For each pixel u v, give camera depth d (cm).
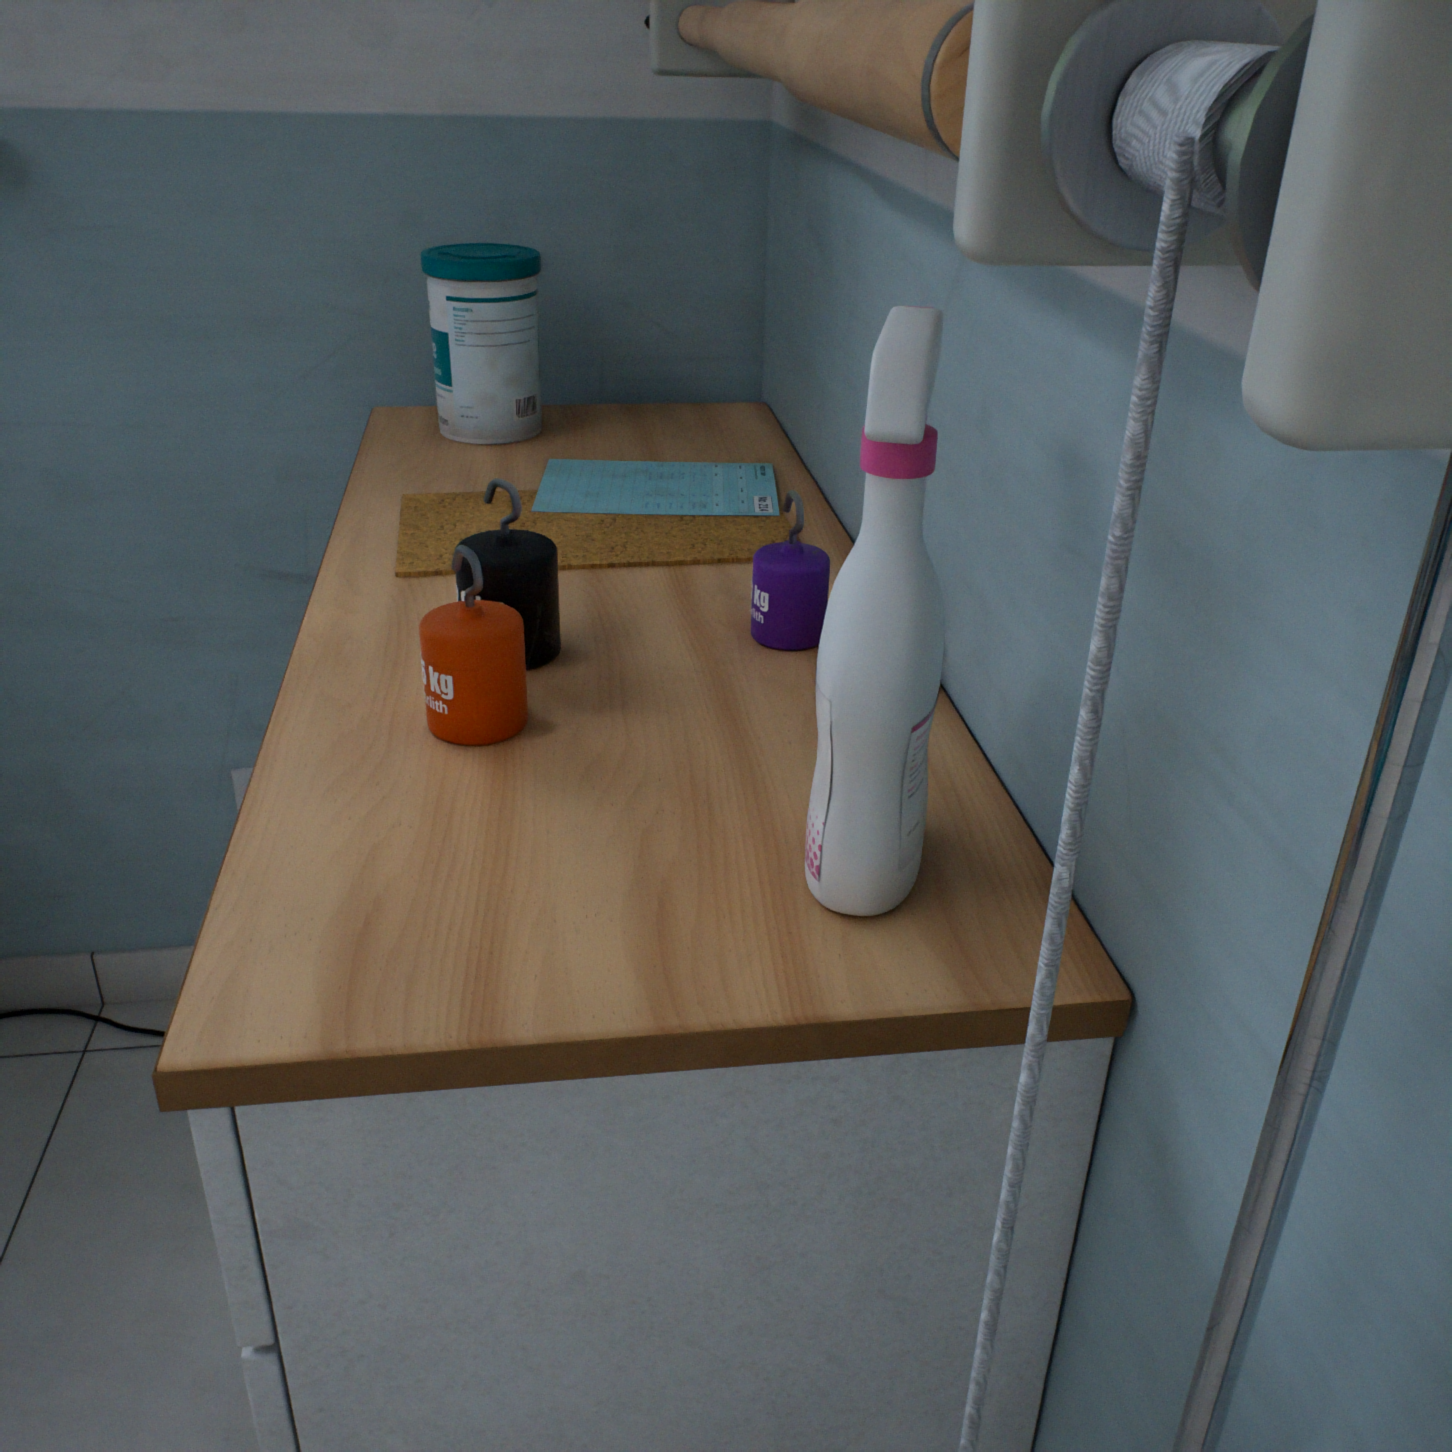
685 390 153.8
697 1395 72.0
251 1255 63.1
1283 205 21.1
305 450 151.0
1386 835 36.3
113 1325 137.3
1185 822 56.6
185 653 160.0
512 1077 58.7
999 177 35.2
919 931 65.5
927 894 68.2
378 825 72.5
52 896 172.6
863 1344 71.9
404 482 122.7
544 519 114.0
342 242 141.6
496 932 64.6
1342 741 45.2
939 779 78.3
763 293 150.0
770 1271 68.3
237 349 145.0
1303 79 20.5
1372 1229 44.8
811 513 118.2
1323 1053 39.8
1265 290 21.7
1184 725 56.3
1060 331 67.6
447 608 80.6
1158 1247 61.0
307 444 150.7
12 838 168.1
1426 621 33.6
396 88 135.6
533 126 139.0
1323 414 21.1
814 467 127.8
